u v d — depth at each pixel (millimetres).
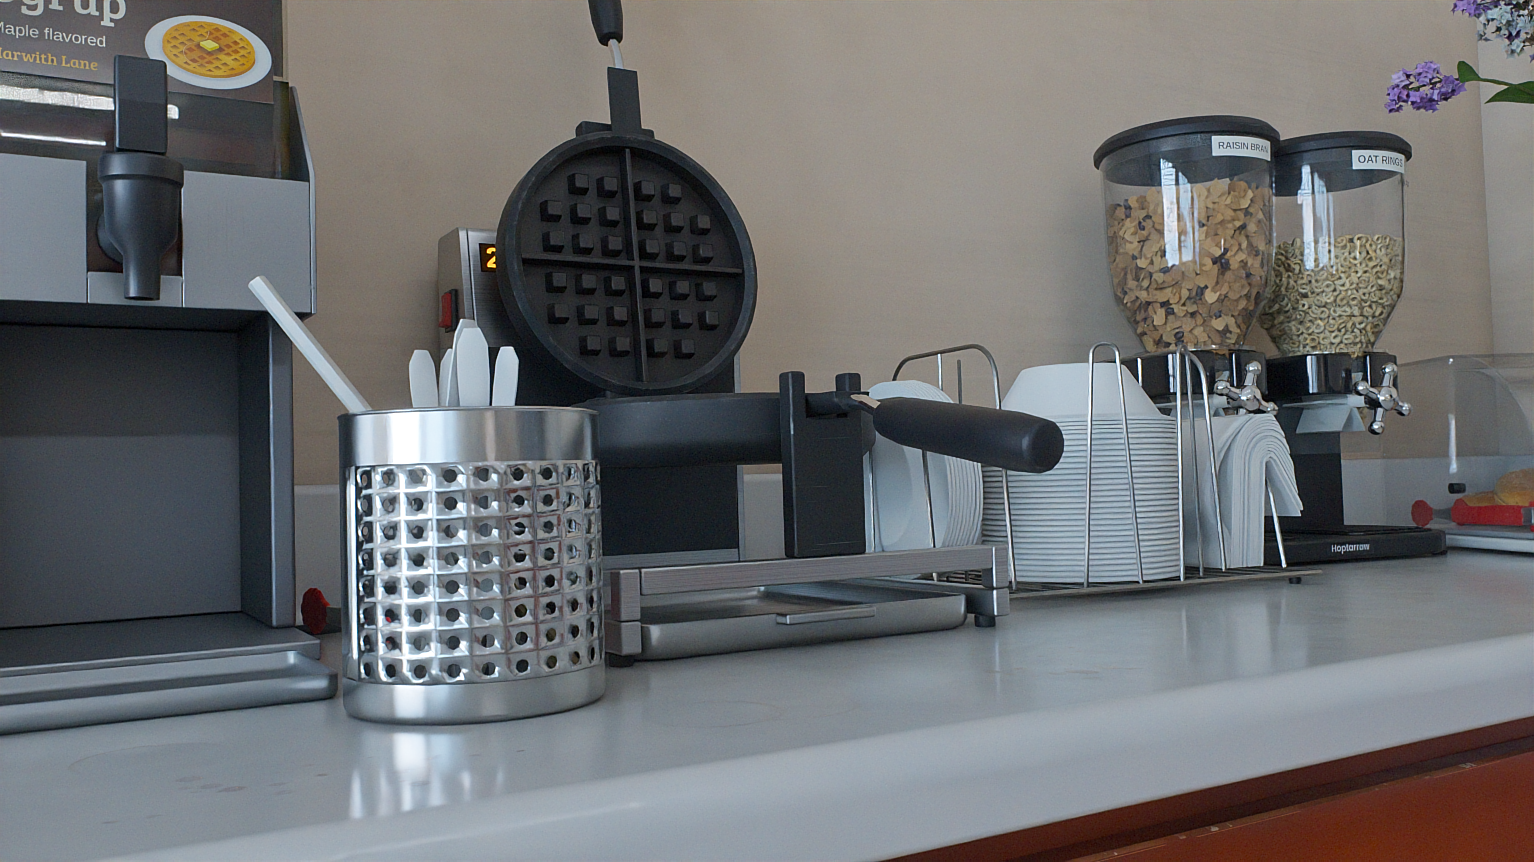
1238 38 1476
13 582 740
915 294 1210
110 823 351
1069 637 690
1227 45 1465
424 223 967
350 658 504
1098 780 472
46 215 593
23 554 743
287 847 332
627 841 373
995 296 1262
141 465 777
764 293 1122
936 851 488
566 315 866
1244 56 1480
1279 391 1267
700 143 1096
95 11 617
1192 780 498
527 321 846
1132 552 906
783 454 679
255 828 341
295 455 910
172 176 569
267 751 444
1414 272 1635
